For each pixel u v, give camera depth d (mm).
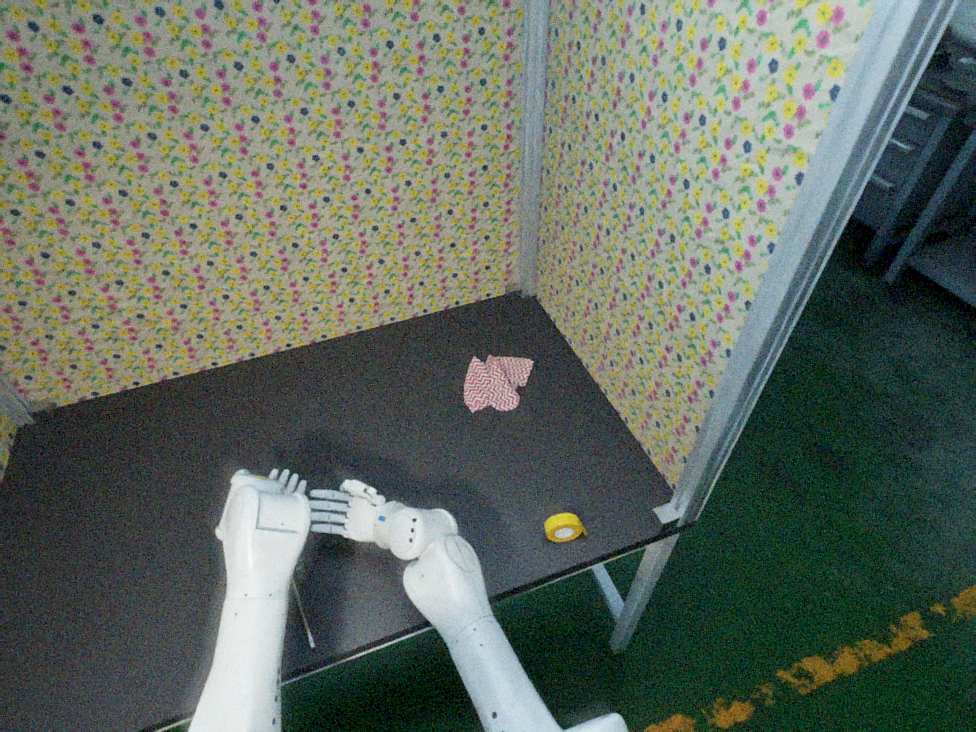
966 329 2596
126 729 876
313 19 1003
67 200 1066
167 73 984
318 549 1076
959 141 2552
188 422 1313
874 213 2796
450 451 1227
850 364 2467
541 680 1629
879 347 2535
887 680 1598
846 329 2626
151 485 1193
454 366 1412
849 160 550
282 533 753
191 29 954
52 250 1117
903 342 2551
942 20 474
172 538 1104
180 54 972
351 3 1006
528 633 1721
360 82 1100
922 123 2478
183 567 1061
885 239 2793
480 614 786
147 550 1088
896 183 2656
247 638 681
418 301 1521
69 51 920
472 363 1375
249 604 699
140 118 1016
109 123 1005
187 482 1195
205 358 1412
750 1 651
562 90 1128
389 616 983
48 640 976
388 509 913
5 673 941
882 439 2181
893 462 2106
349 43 1048
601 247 1149
